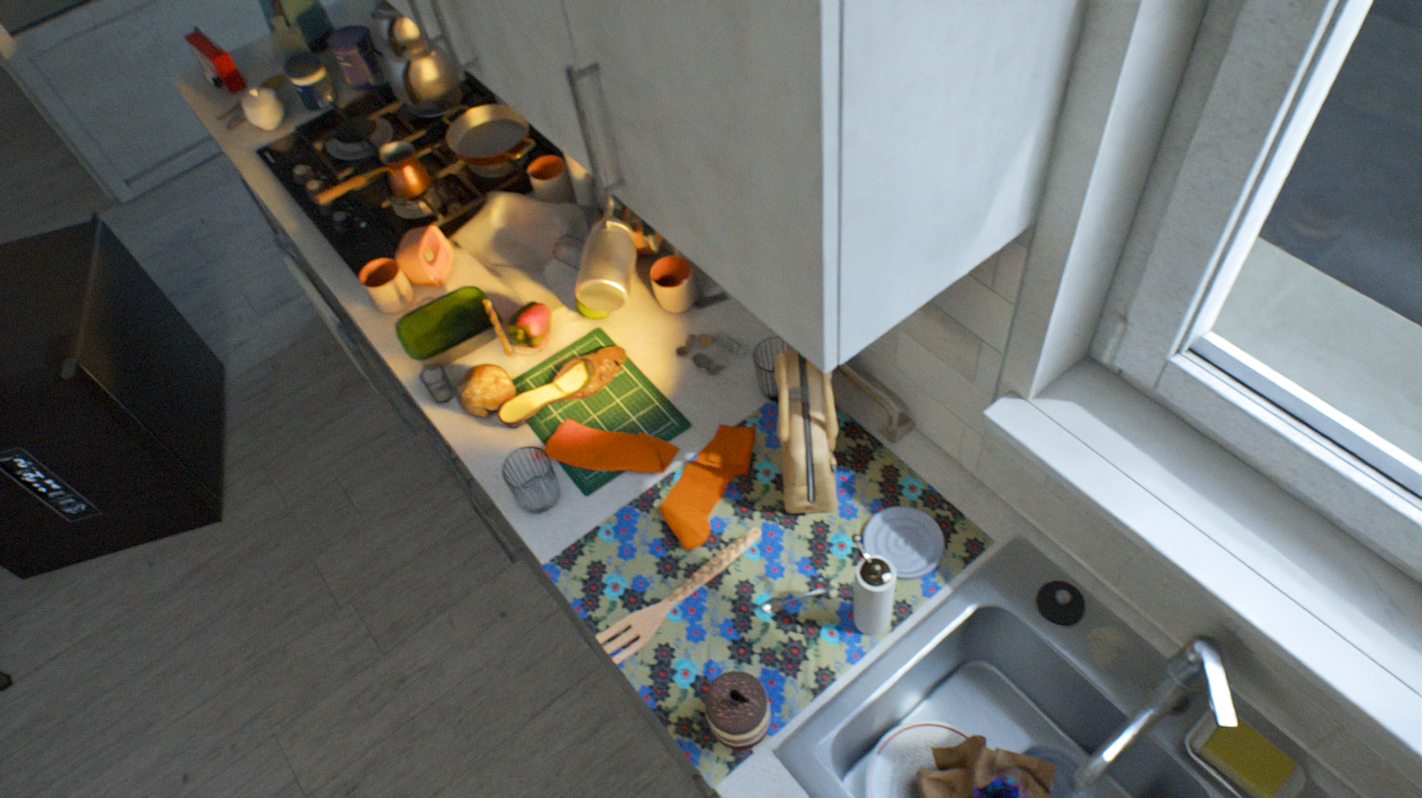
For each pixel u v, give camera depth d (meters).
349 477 2.729
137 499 2.497
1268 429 1.122
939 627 1.372
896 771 1.415
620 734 2.214
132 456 2.373
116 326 2.406
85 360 2.219
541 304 1.754
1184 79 0.977
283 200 2.104
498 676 2.326
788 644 1.380
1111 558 1.347
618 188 1.159
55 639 2.500
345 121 2.204
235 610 2.503
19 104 4.074
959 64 0.799
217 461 2.750
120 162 3.508
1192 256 1.068
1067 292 1.148
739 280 1.023
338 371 2.979
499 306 1.846
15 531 2.456
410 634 2.416
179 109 3.543
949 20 0.753
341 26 2.522
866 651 1.363
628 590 1.455
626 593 1.452
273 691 2.357
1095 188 1.012
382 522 2.627
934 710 1.480
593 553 1.499
